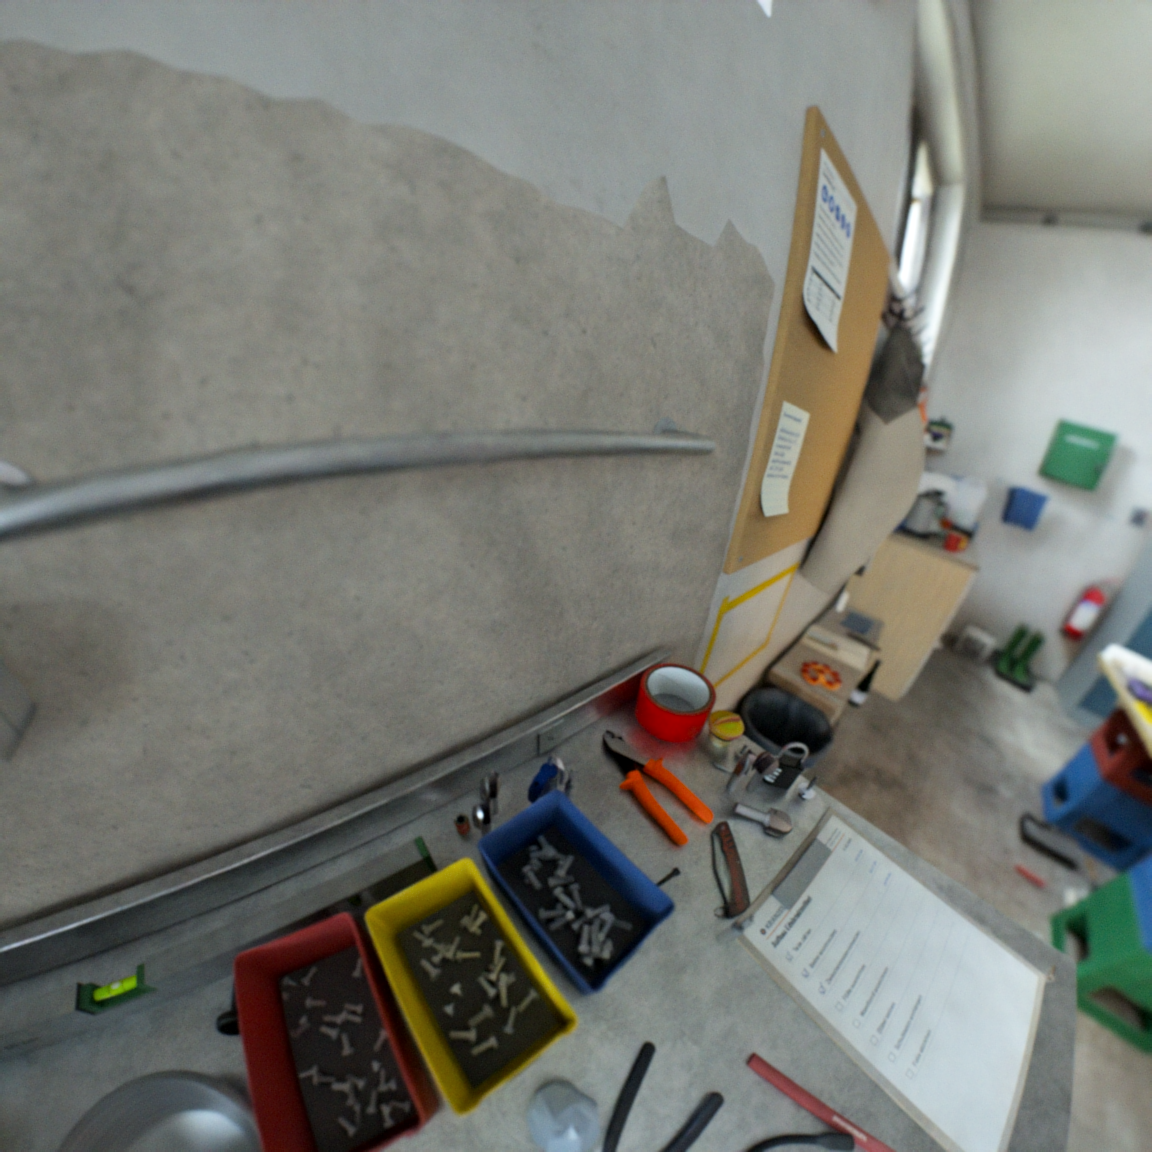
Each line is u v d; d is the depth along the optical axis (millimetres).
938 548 1473
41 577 125
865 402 847
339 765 320
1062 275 1257
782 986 232
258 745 257
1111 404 1282
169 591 181
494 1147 133
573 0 142
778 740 1297
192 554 184
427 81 139
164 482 116
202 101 86
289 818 301
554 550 389
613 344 323
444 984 224
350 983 208
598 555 438
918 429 746
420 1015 189
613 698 536
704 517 560
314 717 285
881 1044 174
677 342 372
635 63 193
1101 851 775
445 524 298
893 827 1096
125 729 180
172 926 207
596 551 432
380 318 201
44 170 59
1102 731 913
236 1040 153
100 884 182
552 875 324
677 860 352
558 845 353
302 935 203
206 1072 126
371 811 322
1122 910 448
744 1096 162
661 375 379
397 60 123
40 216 68
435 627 333
